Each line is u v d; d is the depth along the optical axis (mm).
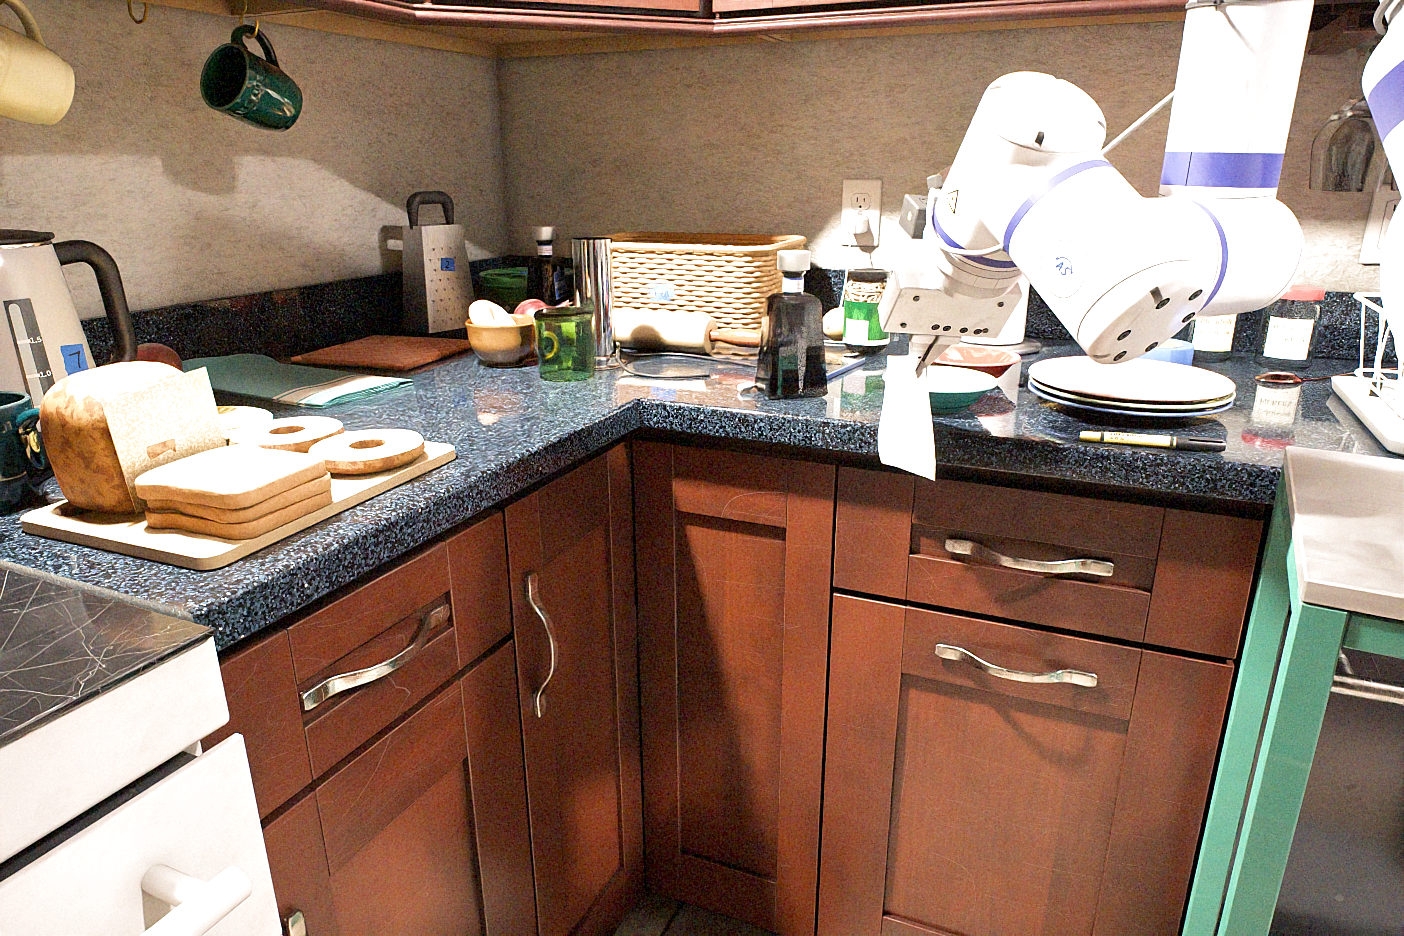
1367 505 668
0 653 547
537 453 953
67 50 1090
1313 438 973
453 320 1578
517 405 1117
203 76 1134
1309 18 674
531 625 1038
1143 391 1066
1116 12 1116
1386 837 969
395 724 851
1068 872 1138
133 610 600
